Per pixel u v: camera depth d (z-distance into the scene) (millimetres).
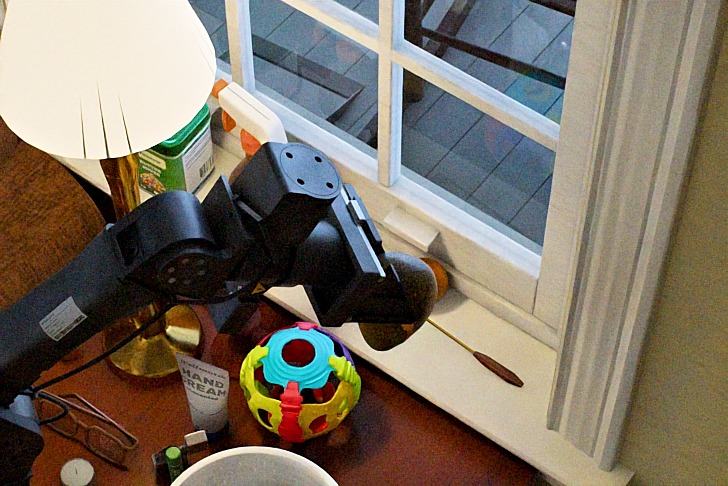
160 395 1902
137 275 1327
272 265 1364
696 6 1239
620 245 1511
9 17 1473
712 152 1364
